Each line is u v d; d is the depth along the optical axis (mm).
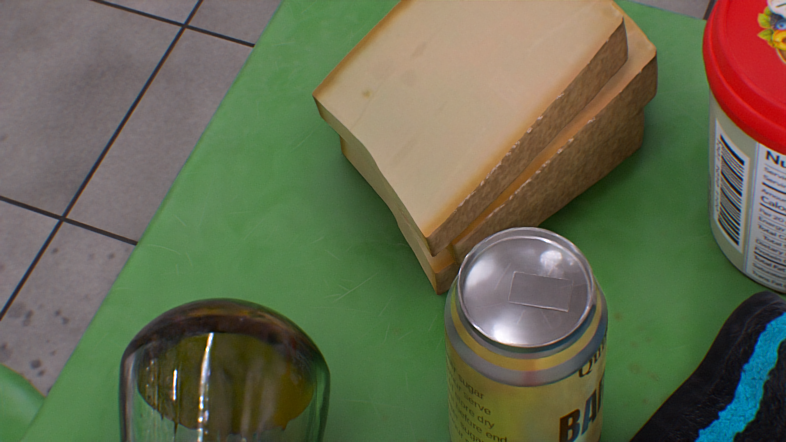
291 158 846
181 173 846
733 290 780
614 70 793
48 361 1720
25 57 1994
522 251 656
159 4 2037
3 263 1803
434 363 765
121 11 2033
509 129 765
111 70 1973
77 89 1957
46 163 1888
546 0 794
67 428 755
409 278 795
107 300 799
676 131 842
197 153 852
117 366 774
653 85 811
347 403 754
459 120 775
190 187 838
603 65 783
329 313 785
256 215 825
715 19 727
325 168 841
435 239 754
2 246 1817
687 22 889
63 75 1972
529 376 631
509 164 765
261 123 862
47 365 1717
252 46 1983
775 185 723
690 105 853
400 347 771
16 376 1152
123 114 1928
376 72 800
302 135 855
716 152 754
